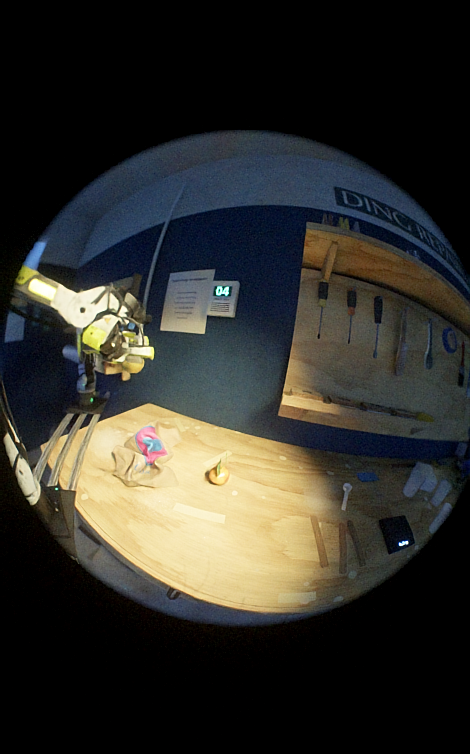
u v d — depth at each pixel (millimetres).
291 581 139
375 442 559
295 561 186
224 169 510
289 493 386
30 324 646
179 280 686
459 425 353
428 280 258
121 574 294
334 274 494
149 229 697
